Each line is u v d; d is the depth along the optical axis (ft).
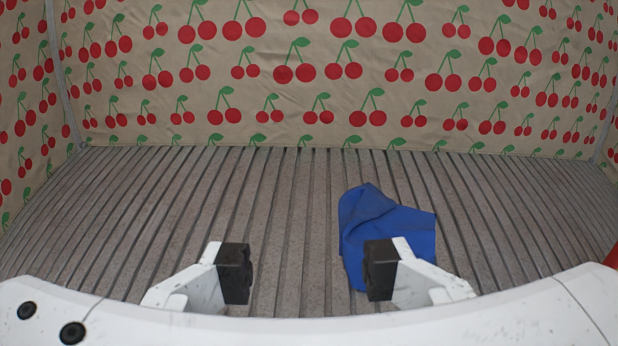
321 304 1.337
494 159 2.426
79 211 1.791
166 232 1.698
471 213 1.841
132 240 1.617
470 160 2.399
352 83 2.225
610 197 1.870
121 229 1.686
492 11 1.782
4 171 1.510
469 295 0.227
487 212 1.840
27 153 1.817
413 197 2.059
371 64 2.131
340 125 2.429
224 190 2.079
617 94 1.869
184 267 1.488
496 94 2.167
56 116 2.204
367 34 2.004
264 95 2.309
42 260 1.349
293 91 2.283
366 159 2.395
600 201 1.832
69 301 0.170
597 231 1.553
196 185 2.128
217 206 1.928
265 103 2.347
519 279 1.346
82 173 2.232
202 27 1.999
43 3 1.622
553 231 1.629
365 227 1.742
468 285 0.240
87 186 2.061
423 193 2.032
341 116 2.384
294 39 2.052
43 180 2.054
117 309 0.178
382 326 0.178
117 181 2.122
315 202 1.964
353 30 1.994
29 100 1.775
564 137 2.315
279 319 0.191
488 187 2.075
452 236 1.678
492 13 1.791
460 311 0.181
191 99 2.339
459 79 2.134
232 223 1.846
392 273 0.304
